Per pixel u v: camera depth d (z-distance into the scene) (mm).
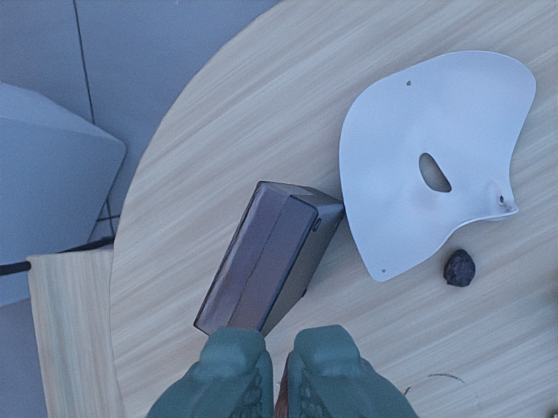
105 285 740
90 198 1177
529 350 318
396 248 305
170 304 395
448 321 333
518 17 309
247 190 370
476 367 329
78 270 753
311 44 350
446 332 334
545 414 317
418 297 338
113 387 747
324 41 348
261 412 106
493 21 314
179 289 392
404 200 325
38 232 1047
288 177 361
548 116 308
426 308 337
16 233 976
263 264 219
